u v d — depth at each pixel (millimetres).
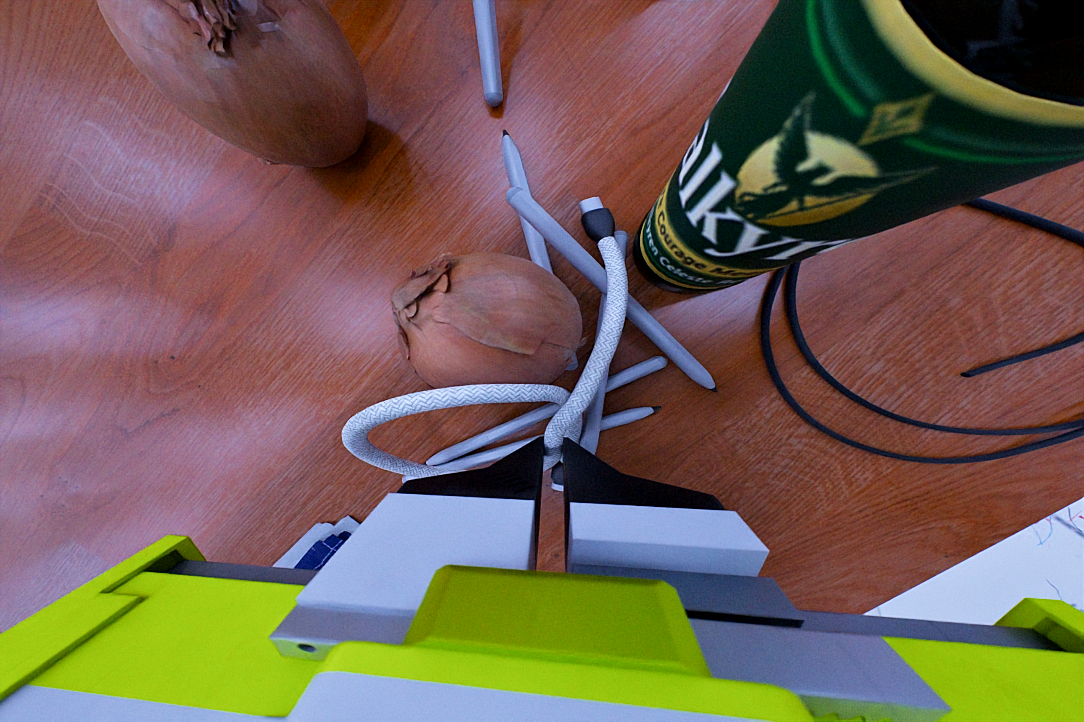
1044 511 139
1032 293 127
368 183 147
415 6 133
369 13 136
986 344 131
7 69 157
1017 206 123
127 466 188
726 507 154
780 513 152
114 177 160
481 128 138
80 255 169
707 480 153
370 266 153
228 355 169
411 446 167
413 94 139
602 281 123
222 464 181
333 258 155
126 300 171
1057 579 144
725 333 141
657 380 148
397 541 57
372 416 85
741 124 55
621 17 126
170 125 153
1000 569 146
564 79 132
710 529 59
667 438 152
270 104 100
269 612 52
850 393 136
